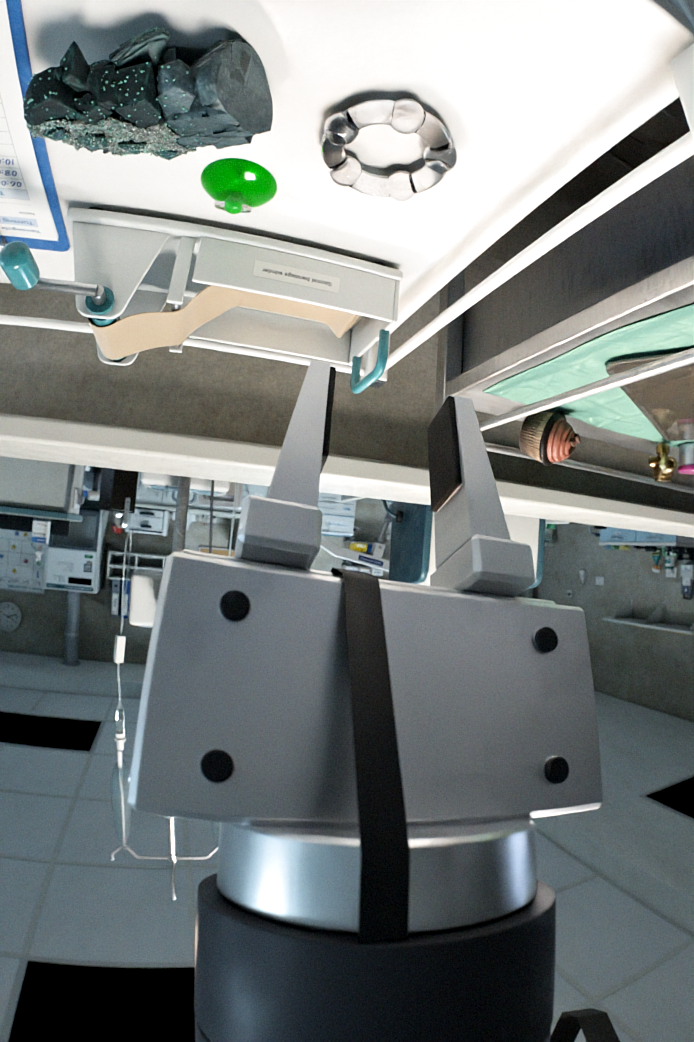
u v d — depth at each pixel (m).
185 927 1.401
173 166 0.279
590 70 0.181
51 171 0.265
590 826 2.080
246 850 0.074
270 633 0.095
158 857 0.881
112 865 1.666
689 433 0.577
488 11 0.159
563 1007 1.082
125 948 1.214
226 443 0.557
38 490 1.971
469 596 0.113
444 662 0.103
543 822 2.294
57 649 4.157
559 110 0.213
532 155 0.253
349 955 0.056
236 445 0.561
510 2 0.151
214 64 0.170
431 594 0.110
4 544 4.008
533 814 0.093
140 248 0.328
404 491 0.682
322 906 0.063
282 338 0.480
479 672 0.104
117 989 1.017
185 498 0.947
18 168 0.251
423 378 0.686
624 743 3.214
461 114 0.229
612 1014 1.010
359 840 0.069
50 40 0.160
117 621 4.392
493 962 0.058
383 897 0.062
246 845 0.075
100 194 0.301
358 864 0.066
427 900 0.064
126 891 1.526
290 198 0.318
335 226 0.351
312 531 0.110
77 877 1.524
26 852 1.573
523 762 0.097
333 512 4.664
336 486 0.686
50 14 0.144
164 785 0.075
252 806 0.078
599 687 4.689
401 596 0.107
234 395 0.591
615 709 4.070
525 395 0.532
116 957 1.159
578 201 0.837
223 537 4.812
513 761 0.097
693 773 2.583
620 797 2.369
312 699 0.091
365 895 0.061
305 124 0.245
